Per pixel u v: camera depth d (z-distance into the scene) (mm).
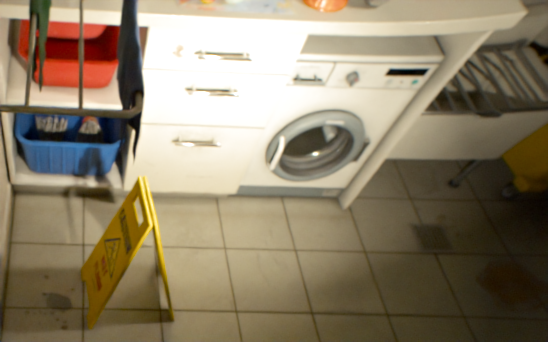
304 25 1478
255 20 1460
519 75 2179
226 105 1745
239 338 1905
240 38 1534
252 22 1465
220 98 1719
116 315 1916
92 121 2207
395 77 1747
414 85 1778
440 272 2137
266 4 1498
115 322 1900
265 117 1795
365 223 2248
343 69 1711
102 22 1453
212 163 1983
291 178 2109
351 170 2138
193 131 1840
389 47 1712
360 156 2027
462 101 2357
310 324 1960
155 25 1464
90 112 793
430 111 1964
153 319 1919
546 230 2291
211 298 1988
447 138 2087
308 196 2278
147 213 1446
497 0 1543
